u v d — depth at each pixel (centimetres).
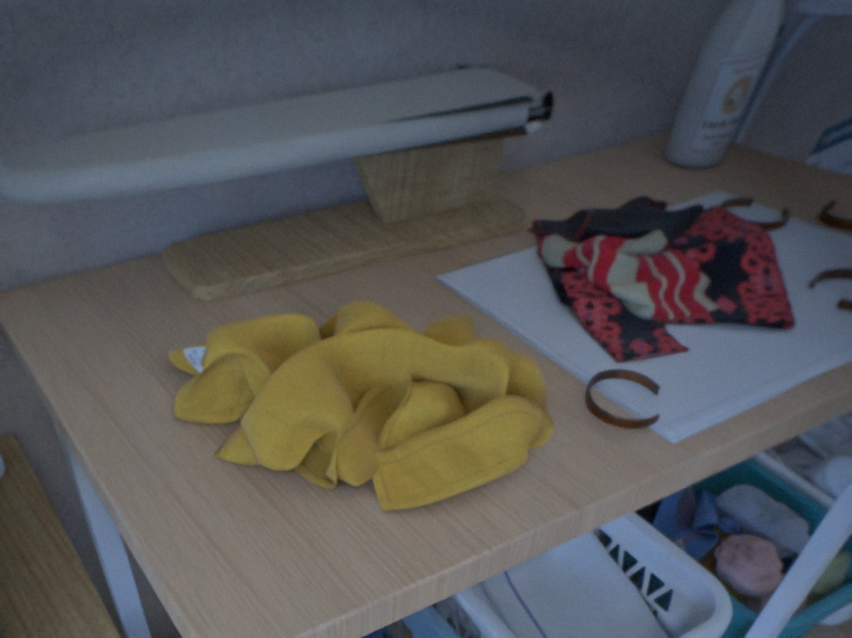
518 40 79.5
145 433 54.6
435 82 70.9
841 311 66.3
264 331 51.7
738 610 123.5
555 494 50.6
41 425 80.5
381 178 70.9
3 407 77.1
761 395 57.9
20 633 60.6
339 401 48.1
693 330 64.3
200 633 42.6
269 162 60.8
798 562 101.3
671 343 62.0
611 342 62.0
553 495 50.5
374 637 113.9
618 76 88.9
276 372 48.1
